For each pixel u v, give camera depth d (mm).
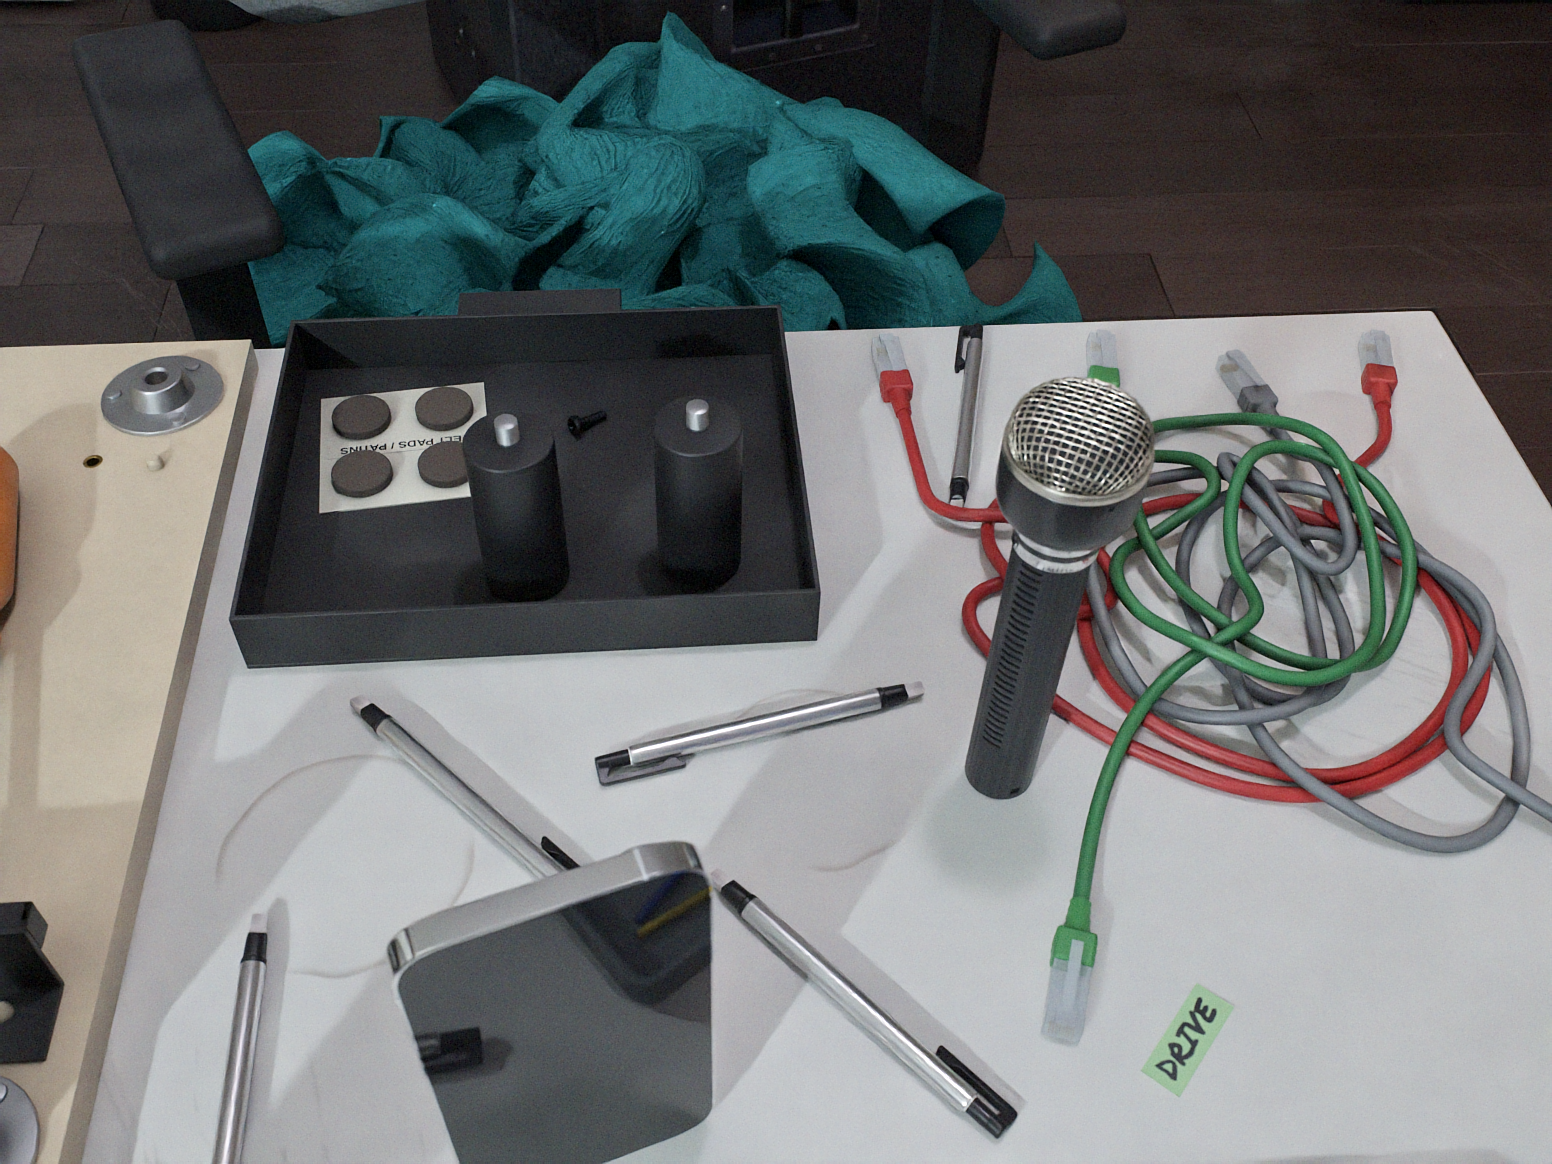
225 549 571
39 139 1994
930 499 590
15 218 1875
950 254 990
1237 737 526
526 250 937
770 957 464
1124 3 2339
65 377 611
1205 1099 437
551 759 511
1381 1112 436
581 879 313
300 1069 435
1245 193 1994
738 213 1087
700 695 531
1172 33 2280
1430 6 2362
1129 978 463
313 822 491
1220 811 505
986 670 469
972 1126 430
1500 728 532
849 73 1829
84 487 569
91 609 529
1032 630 437
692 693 532
